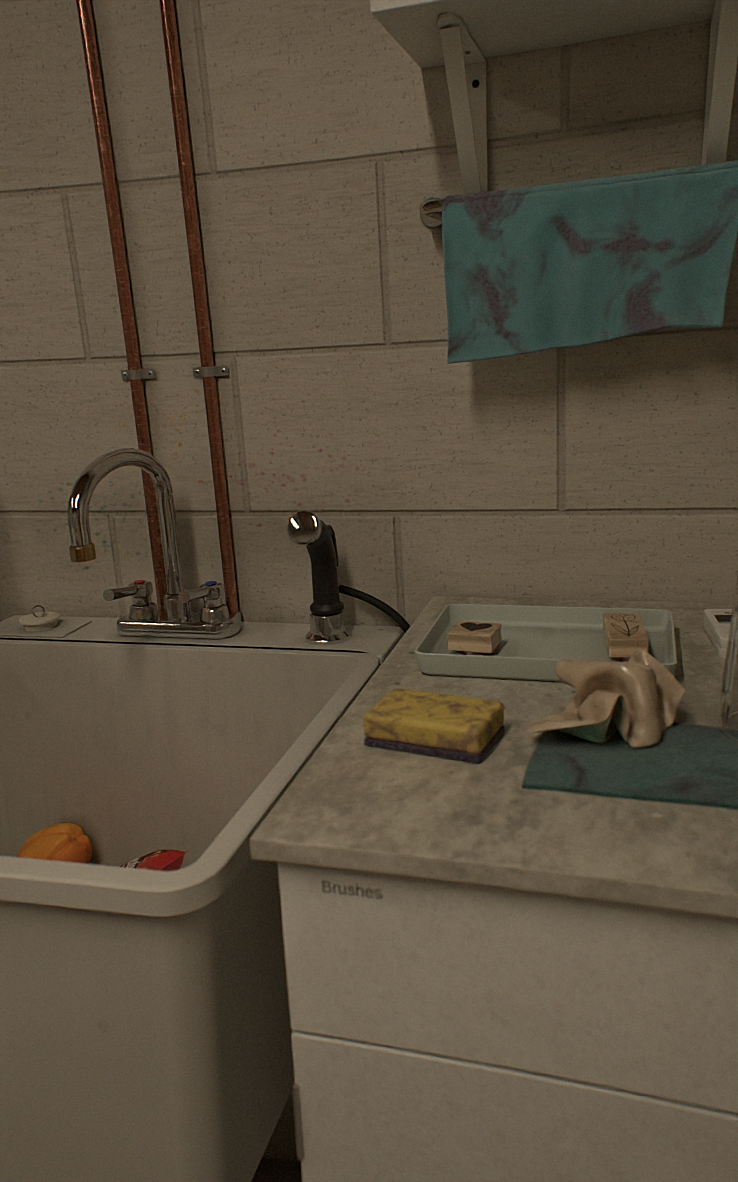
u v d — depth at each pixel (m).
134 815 1.231
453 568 1.172
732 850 0.593
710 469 1.058
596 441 1.084
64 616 1.337
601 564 1.119
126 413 1.243
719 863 0.580
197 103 1.114
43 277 1.225
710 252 0.939
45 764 1.255
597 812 0.644
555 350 1.071
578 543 1.120
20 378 1.273
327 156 1.087
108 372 1.235
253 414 1.193
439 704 0.768
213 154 1.123
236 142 1.112
